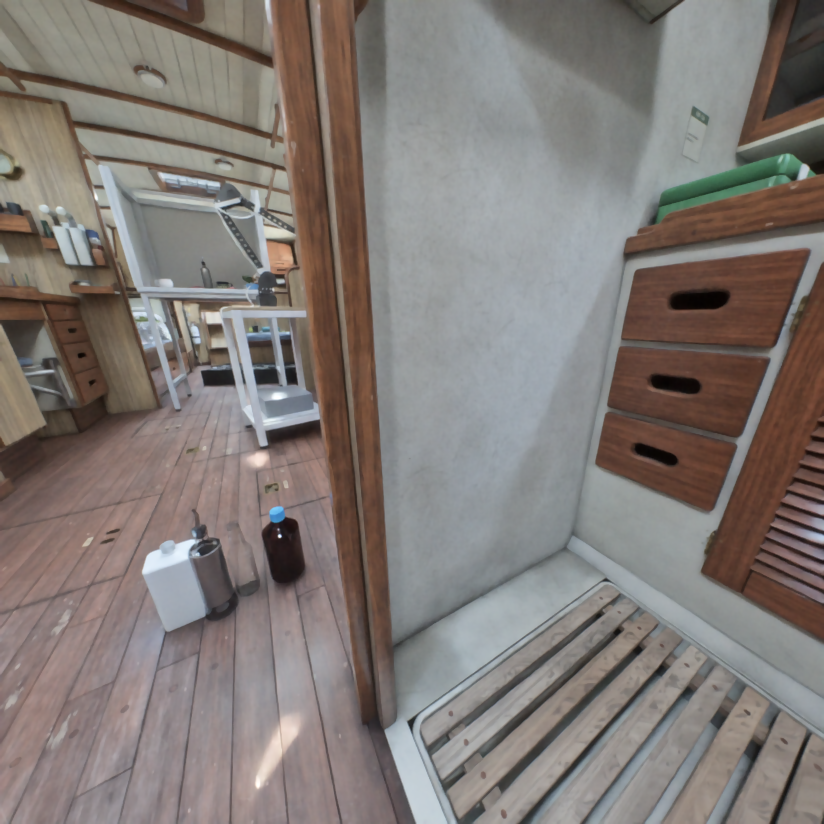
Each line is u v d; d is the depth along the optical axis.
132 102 1.783
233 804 0.443
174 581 0.664
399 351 0.457
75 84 1.653
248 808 0.440
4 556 0.917
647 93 0.558
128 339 2.225
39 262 1.918
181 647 0.656
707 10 0.573
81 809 0.441
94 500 1.196
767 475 0.522
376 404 0.336
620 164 0.575
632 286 0.650
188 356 3.993
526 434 0.668
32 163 1.798
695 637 0.660
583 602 0.752
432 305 0.463
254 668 0.615
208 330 4.321
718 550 0.599
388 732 0.515
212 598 0.695
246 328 4.206
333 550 0.925
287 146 0.254
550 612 0.720
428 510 0.584
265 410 1.689
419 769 0.473
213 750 0.499
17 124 1.735
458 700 0.558
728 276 0.521
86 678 0.602
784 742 0.498
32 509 1.144
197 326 4.424
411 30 0.349
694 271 0.558
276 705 0.556
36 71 1.572
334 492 0.367
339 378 0.330
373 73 0.342
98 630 0.695
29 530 1.030
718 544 0.597
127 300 2.160
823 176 0.422
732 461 0.569
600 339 0.704
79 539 0.985
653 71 0.550
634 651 0.735
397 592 0.607
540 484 0.753
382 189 0.381
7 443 1.269
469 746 0.498
